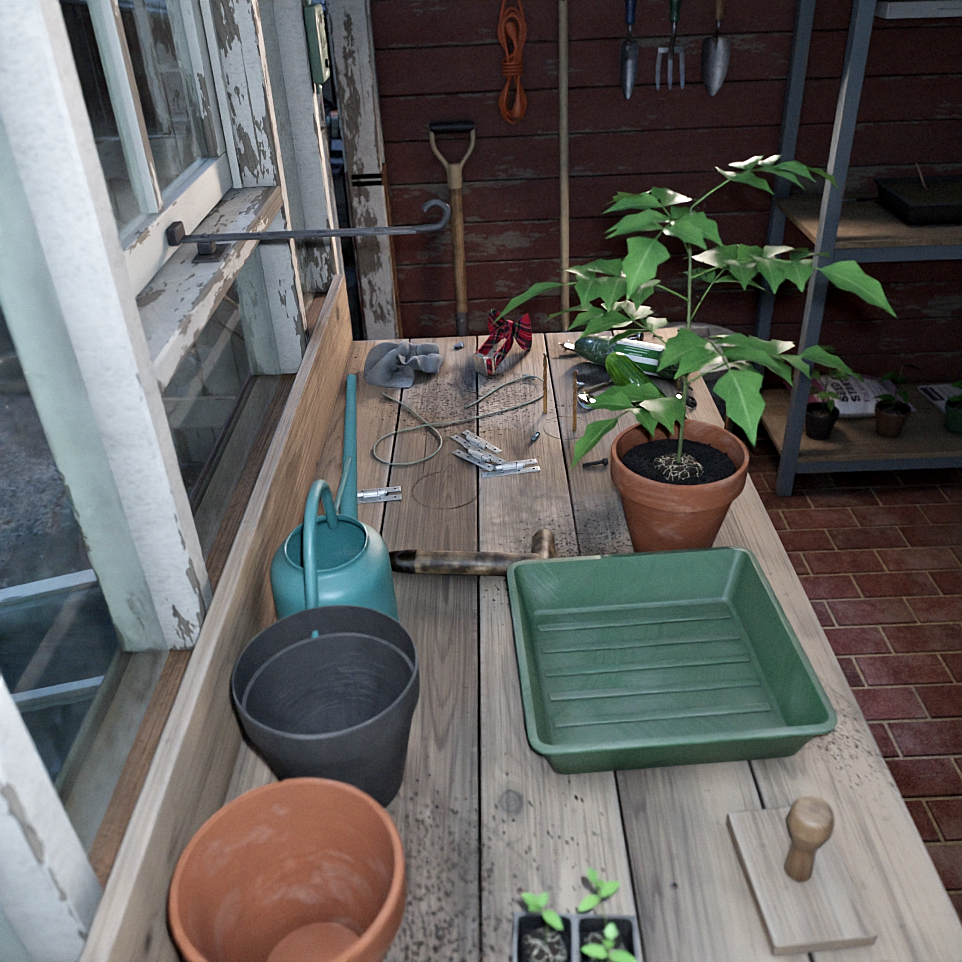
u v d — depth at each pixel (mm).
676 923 696
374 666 832
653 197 945
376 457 1304
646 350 1466
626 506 1037
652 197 945
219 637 811
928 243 2321
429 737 864
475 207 2722
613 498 1194
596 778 815
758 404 786
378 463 1294
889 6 2159
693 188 2693
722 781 806
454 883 733
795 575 1044
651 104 2561
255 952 662
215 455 1242
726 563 995
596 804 791
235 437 1275
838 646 2205
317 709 849
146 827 638
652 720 866
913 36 2462
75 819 740
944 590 2360
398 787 804
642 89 2539
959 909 1620
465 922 704
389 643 815
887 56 2491
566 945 640
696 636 958
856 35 2049
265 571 980
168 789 673
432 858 754
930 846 1732
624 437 1060
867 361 3010
